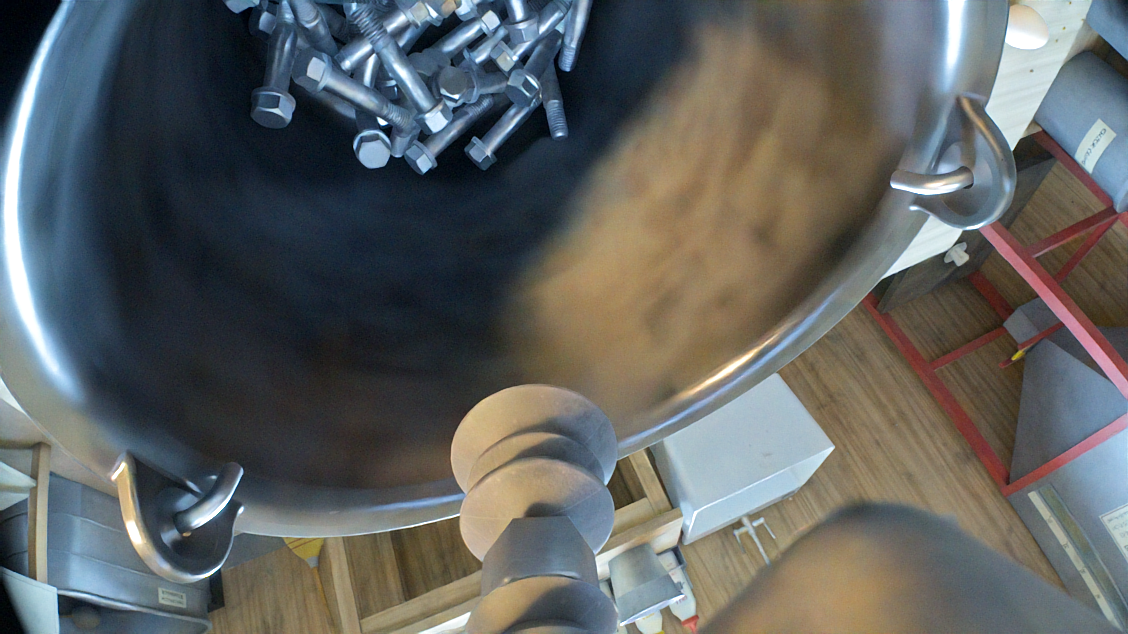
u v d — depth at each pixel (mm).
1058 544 2015
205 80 221
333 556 1874
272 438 214
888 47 176
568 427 76
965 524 2265
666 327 313
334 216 306
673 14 280
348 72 284
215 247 214
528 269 345
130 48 126
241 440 198
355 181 332
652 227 324
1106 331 1913
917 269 2416
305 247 277
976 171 177
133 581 1826
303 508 216
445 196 362
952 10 141
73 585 1541
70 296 117
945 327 2748
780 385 2034
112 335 141
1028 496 2111
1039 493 2036
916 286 2580
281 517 208
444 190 364
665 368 309
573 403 77
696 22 267
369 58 293
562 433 73
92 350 130
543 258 347
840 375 2670
